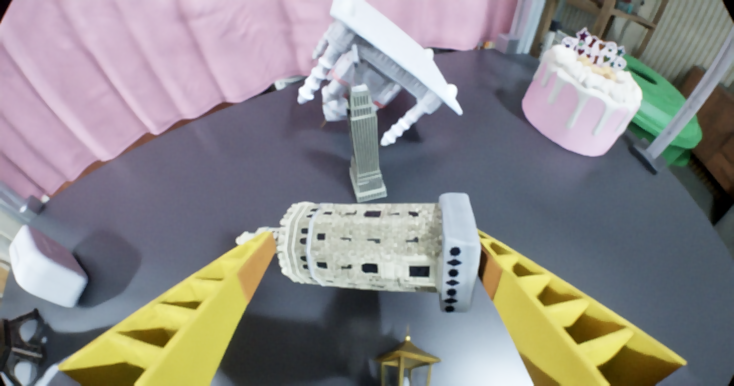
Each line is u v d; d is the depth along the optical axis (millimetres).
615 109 198
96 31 191
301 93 211
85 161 329
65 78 205
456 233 85
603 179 239
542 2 348
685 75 1048
